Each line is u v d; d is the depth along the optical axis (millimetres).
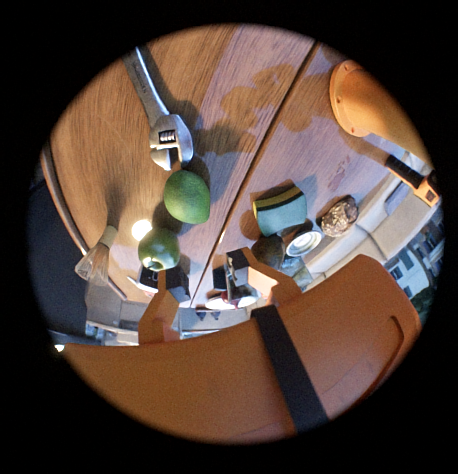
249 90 97
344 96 81
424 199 89
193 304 632
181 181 127
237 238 282
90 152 102
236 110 115
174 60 58
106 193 155
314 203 238
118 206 178
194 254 303
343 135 135
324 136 140
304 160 170
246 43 51
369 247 962
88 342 341
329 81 77
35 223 184
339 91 79
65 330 232
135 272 340
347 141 142
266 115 121
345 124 114
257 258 235
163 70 64
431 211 338
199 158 154
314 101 103
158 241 183
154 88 74
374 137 127
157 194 180
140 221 211
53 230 288
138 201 181
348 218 237
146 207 193
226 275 408
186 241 267
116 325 880
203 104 105
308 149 157
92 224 188
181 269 78
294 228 287
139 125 105
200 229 248
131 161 134
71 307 337
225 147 148
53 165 78
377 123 67
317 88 88
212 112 114
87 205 157
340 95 83
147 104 84
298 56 58
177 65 64
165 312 59
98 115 73
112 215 187
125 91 67
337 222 249
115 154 120
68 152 82
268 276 67
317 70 68
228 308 684
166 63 58
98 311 857
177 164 154
